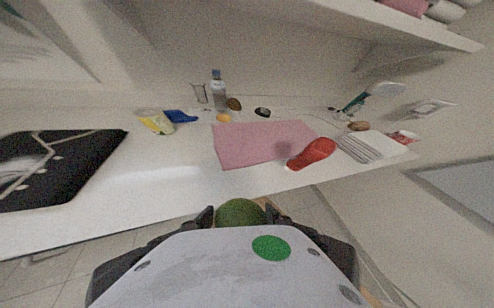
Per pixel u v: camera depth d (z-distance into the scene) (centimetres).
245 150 37.6
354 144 40.2
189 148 35.7
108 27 29.1
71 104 42.3
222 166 31.8
